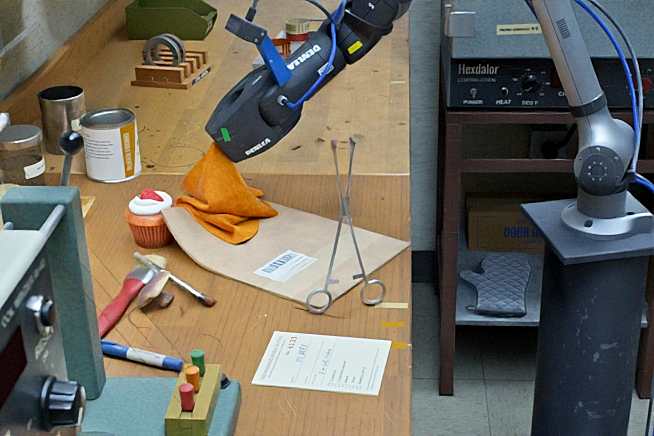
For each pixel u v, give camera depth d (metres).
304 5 2.649
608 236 1.402
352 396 1.122
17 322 0.554
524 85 2.208
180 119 1.915
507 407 2.524
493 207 2.777
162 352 1.210
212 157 1.464
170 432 1.006
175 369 1.168
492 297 2.532
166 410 1.049
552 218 1.470
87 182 1.664
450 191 2.335
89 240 1.477
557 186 2.937
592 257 1.372
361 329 1.244
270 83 1.444
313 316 1.274
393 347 1.206
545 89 2.217
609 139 1.366
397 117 1.895
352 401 1.114
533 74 2.205
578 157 1.371
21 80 1.933
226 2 2.698
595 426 1.515
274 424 1.081
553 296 1.465
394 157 1.724
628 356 1.481
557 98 2.224
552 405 1.530
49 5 2.081
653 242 1.395
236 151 1.465
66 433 0.636
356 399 1.117
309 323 1.260
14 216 0.981
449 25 2.116
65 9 2.180
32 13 1.986
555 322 1.475
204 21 2.362
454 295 2.449
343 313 1.279
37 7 2.013
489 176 2.938
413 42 2.787
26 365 0.567
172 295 1.299
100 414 1.046
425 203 2.989
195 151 1.771
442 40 2.532
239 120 1.438
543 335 1.512
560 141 2.813
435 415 2.503
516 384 2.609
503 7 2.093
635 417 2.474
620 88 2.205
